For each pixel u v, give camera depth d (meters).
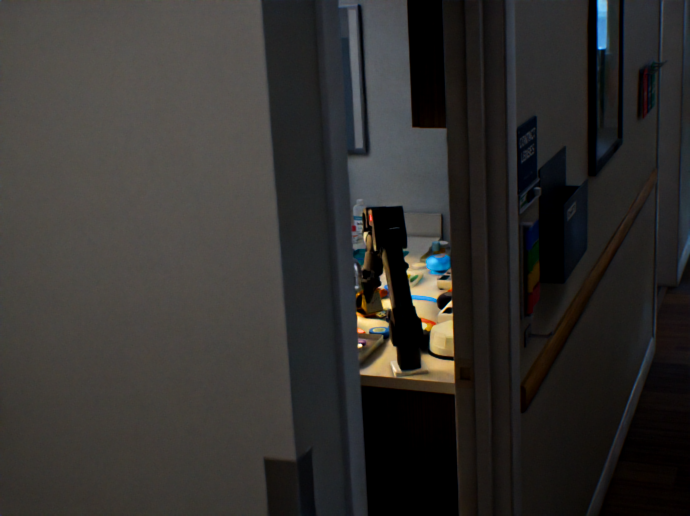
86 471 1.543
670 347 5.361
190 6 1.285
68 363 1.501
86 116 1.379
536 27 2.579
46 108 1.397
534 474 2.826
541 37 2.635
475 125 2.333
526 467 2.729
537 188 2.589
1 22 1.386
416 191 4.664
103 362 1.478
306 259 1.406
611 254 3.787
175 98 1.326
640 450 4.304
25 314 1.504
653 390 4.866
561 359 3.094
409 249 4.497
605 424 3.962
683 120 6.062
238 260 1.357
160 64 1.320
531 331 2.702
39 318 1.497
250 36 1.268
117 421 1.498
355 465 1.576
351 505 1.582
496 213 2.396
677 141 6.045
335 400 1.524
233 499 1.463
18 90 1.405
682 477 4.072
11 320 1.516
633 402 4.604
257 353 1.385
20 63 1.393
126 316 1.443
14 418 1.565
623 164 4.048
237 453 1.440
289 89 1.332
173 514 1.508
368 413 2.841
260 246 1.340
